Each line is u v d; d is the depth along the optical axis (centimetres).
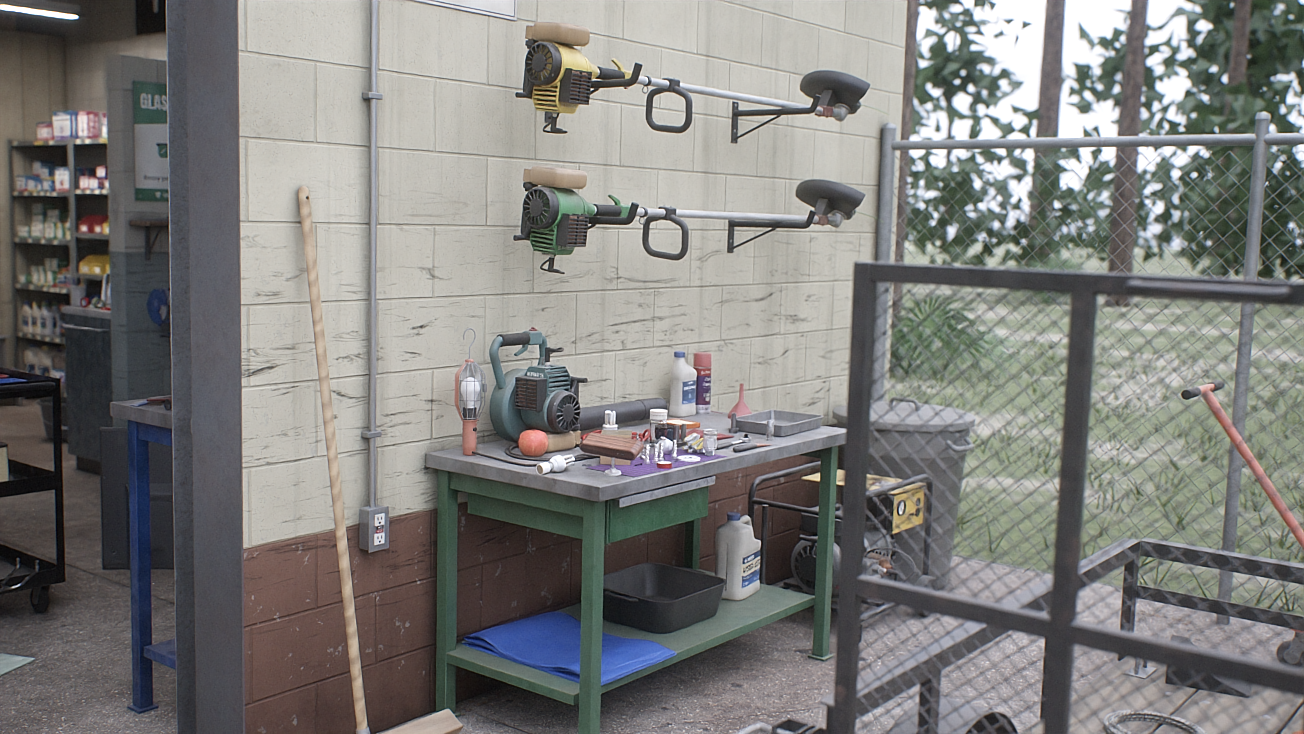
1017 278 181.1
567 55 358.4
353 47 334.3
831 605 461.7
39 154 965.5
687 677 413.2
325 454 339.3
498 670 358.3
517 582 402.4
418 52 351.5
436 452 367.0
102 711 372.7
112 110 650.4
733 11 464.6
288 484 331.0
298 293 327.9
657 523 352.4
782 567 527.0
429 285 362.4
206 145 317.9
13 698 380.7
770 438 401.7
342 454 343.8
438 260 364.2
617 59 416.9
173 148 329.6
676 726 372.9
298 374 330.2
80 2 954.7
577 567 424.6
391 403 355.5
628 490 335.2
